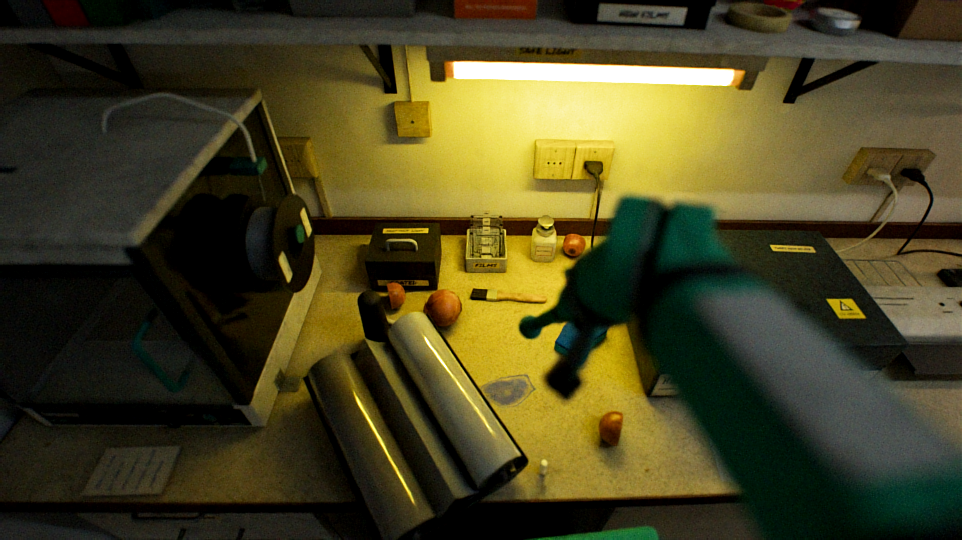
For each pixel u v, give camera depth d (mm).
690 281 236
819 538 129
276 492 689
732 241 916
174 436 745
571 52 663
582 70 694
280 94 892
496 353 891
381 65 855
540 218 1033
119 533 918
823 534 128
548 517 1502
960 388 861
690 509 899
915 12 633
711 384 188
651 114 947
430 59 665
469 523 1483
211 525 889
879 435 144
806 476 140
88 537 909
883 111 953
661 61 676
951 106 947
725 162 1033
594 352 900
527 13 635
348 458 661
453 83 890
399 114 904
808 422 151
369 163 1008
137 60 835
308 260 779
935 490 126
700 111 944
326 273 1033
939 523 115
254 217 681
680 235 274
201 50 828
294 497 685
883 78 902
